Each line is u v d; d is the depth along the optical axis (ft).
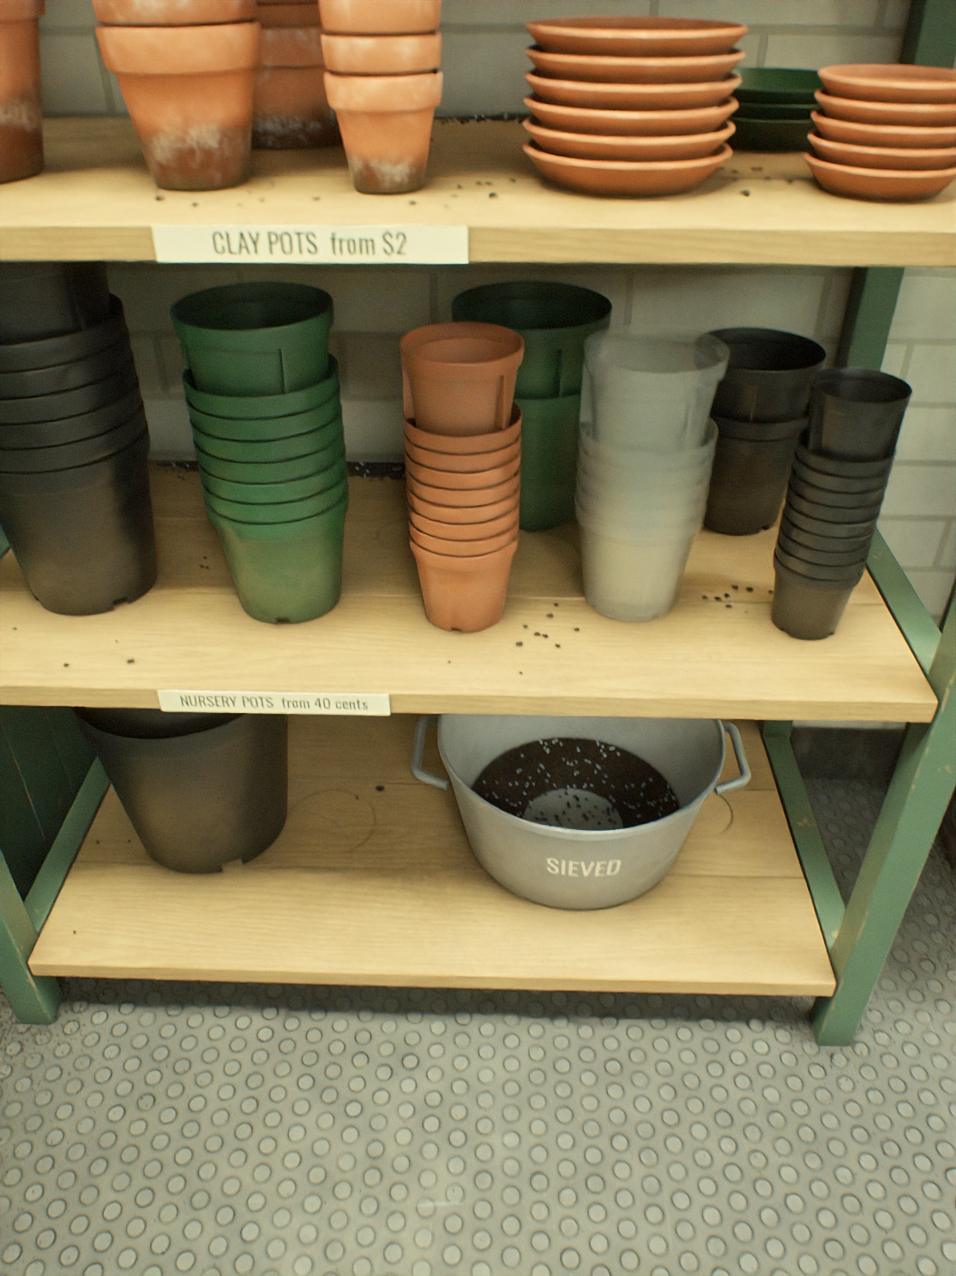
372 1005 3.854
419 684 2.771
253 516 2.719
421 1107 3.517
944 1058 3.661
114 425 2.739
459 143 2.769
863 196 2.179
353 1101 3.535
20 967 3.558
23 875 4.110
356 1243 3.147
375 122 2.100
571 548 3.376
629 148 2.090
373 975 3.529
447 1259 3.108
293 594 2.924
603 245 2.019
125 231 2.030
